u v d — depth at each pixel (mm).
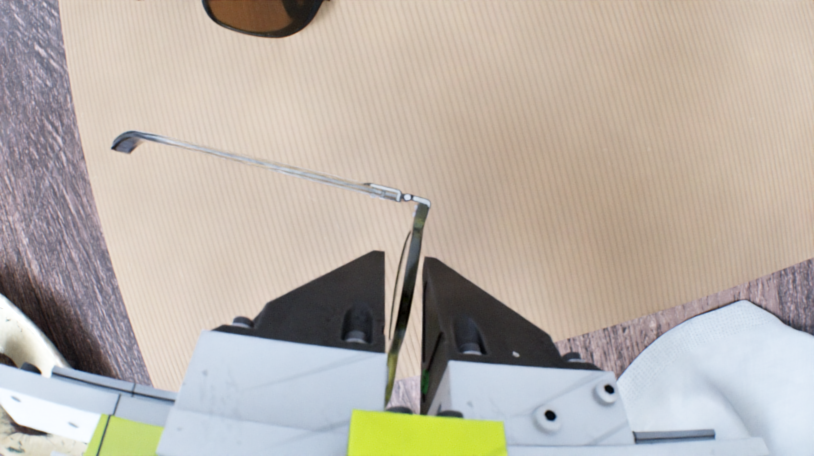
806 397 268
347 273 144
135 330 301
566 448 90
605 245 270
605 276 272
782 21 246
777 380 267
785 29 246
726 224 263
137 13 279
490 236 275
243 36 275
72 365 312
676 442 111
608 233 270
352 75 272
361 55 271
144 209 291
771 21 247
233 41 276
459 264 278
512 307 278
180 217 289
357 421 79
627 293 272
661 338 274
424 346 146
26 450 299
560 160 268
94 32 282
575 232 271
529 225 273
